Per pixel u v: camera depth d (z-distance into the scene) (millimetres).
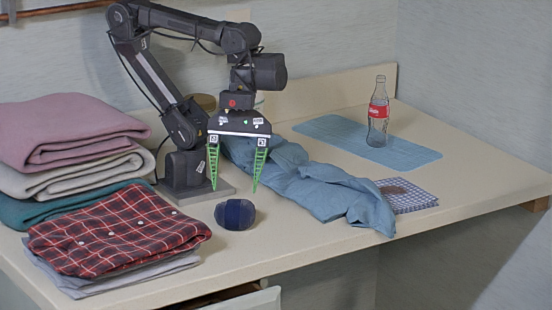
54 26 2865
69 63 2918
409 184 2928
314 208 2774
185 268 2528
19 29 2819
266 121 2704
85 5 2846
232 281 2554
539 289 3188
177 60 3083
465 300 3428
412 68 3426
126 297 2426
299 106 3296
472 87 3248
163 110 2825
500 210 3250
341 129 3247
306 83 3283
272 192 2887
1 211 2679
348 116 3337
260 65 2672
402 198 2868
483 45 3187
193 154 2818
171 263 2511
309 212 2800
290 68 3289
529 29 3048
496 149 3175
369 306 3759
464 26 3230
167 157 2828
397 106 3419
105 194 2727
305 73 3323
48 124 2654
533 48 3049
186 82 3120
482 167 3068
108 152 2682
